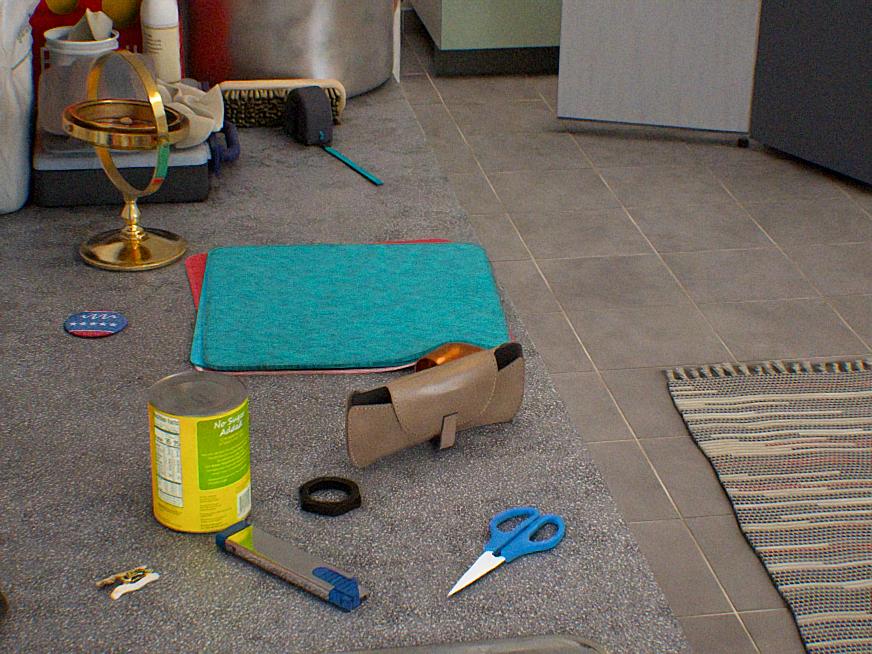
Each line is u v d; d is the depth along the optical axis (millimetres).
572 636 1294
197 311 1789
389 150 2233
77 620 1309
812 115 4861
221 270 1865
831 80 4778
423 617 1320
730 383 3750
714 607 3015
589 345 3921
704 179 4867
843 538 3208
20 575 1361
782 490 3354
